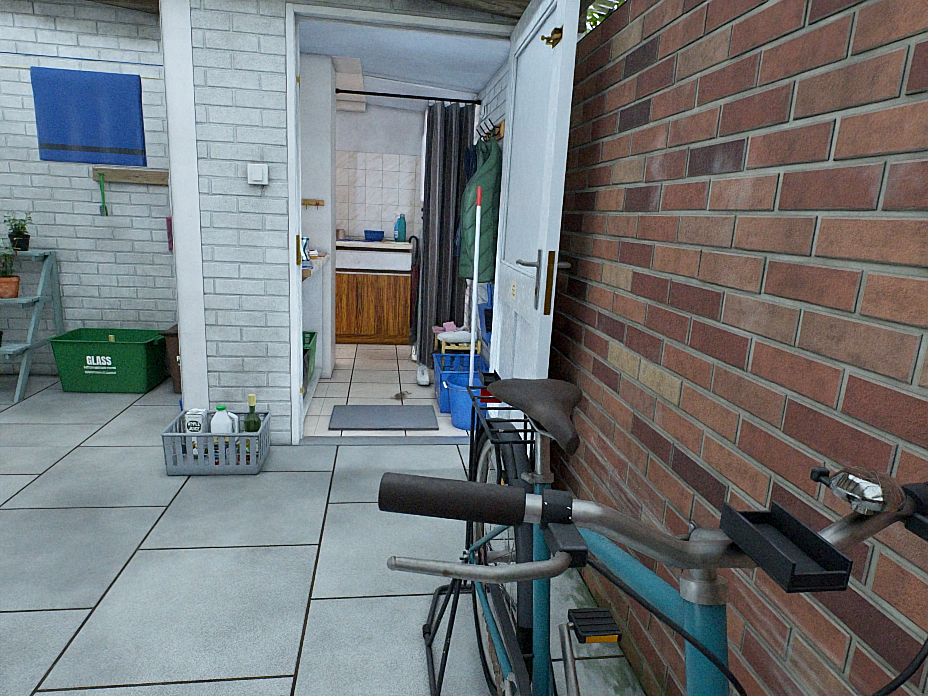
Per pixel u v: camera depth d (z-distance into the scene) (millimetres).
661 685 1421
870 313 831
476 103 4166
